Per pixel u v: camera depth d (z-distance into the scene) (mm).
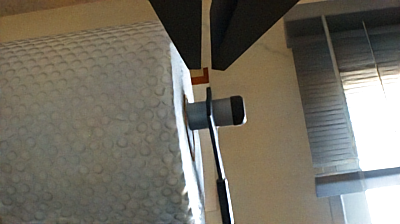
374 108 1156
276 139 1179
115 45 688
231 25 90
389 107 1131
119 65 671
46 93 667
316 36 1278
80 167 656
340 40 1260
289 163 1140
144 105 654
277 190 1107
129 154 653
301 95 1176
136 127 652
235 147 1179
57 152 656
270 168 1139
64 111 660
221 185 759
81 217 675
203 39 1378
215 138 727
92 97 661
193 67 96
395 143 1088
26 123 661
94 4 1505
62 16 1493
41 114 661
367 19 1281
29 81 675
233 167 1151
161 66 665
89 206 668
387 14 1276
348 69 1213
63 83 669
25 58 694
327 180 1047
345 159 1071
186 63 96
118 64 672
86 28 1453
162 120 650
